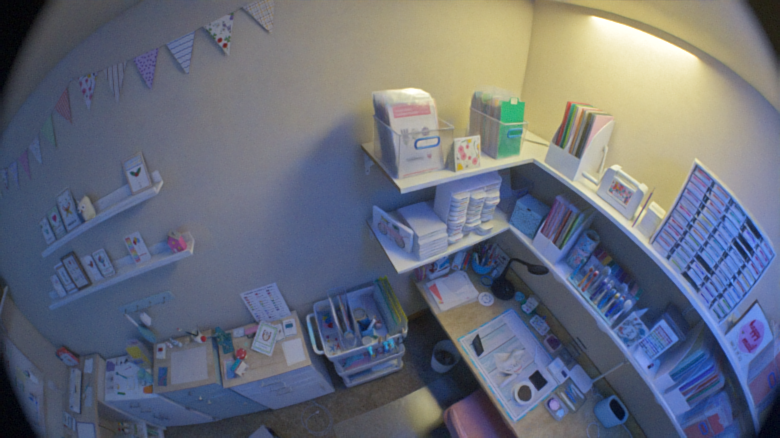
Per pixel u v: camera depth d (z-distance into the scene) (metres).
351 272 1.461
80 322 0.617
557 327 1.346
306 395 1.519
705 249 0.373
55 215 0.361
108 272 0.644
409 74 0.886
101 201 0.522
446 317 1.501
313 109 0.819
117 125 0.453
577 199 0.954
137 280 0.791
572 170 0.829
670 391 0.444
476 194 1.026
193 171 0.721
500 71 1.039
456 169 0.834
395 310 1.326
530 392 1.066
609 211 0.715
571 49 0.801
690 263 0.435
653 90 0.539
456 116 1.109
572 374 1.135
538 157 0.980
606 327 0.779
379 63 0.811
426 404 1.672
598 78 0.751
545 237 1.044
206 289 1.041
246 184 0.864
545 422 0.960
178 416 1.059
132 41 0.332
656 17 0.309
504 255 1.686
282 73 0.688
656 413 0.614
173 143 0.624
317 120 0.851
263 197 0.933
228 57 0.566
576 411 0.965
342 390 1.740
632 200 0.648
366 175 1.102
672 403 0.414
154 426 1.007
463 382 1.799
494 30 0.879
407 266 1.042
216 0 0.423
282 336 1.263
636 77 0.585
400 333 1.326
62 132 0.279
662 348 0.567
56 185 0.333
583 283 0.931
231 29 0.508
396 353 1.623
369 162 1.024
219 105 0.645
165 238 0.788
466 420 1.250
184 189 0.736
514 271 1.658
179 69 0.497
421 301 2.110
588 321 1.131
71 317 0.557
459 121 1.135
